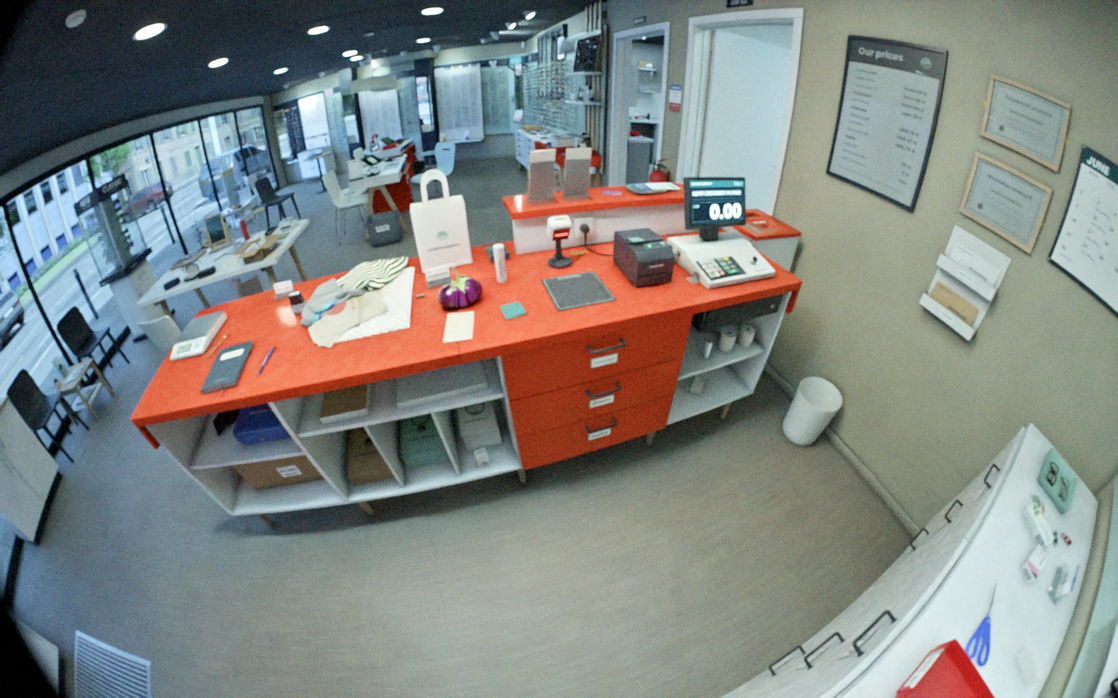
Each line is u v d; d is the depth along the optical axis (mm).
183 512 1092
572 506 1509
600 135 3770
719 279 1262
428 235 1265
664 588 1200
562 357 1115
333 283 1241
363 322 1065
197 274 1665
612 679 912
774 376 2139
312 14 1884
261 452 963
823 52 1252
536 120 6141
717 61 2148
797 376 1963
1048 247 582
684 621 1083
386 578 1157
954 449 1029
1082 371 478
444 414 1335
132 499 985
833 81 1272
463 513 1450
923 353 1179
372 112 6639
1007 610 273
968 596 346
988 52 555
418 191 5521
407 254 3543
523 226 1397
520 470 1512
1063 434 537
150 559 785
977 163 775
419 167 6023
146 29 623
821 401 1767
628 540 1378
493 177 6046
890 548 1177
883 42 945
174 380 772
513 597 1165
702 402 1678
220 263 1875
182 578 812
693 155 2581
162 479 1188
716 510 1475
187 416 706
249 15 1328
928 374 1161
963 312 967
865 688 290
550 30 4411
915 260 1156
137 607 534
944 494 1057
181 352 856
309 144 6787
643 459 1715
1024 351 723
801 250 1775
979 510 527
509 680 894
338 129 6825
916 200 1082
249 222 5069
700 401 1683
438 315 1110
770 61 2228
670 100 2523
